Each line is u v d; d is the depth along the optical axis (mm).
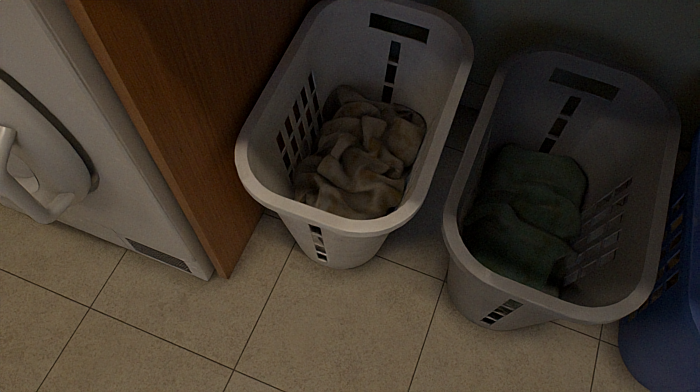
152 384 943
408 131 1007
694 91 979
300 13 909
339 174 952
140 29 516
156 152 634
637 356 907
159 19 540
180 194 726
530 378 960
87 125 583
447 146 1185
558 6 939
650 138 856
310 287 1030
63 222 1061
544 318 798
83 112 557
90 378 946
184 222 826
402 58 1012
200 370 955
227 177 852
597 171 988
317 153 1012
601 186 967
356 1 938
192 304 1010
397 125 1017
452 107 824
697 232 734
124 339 978
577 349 985
